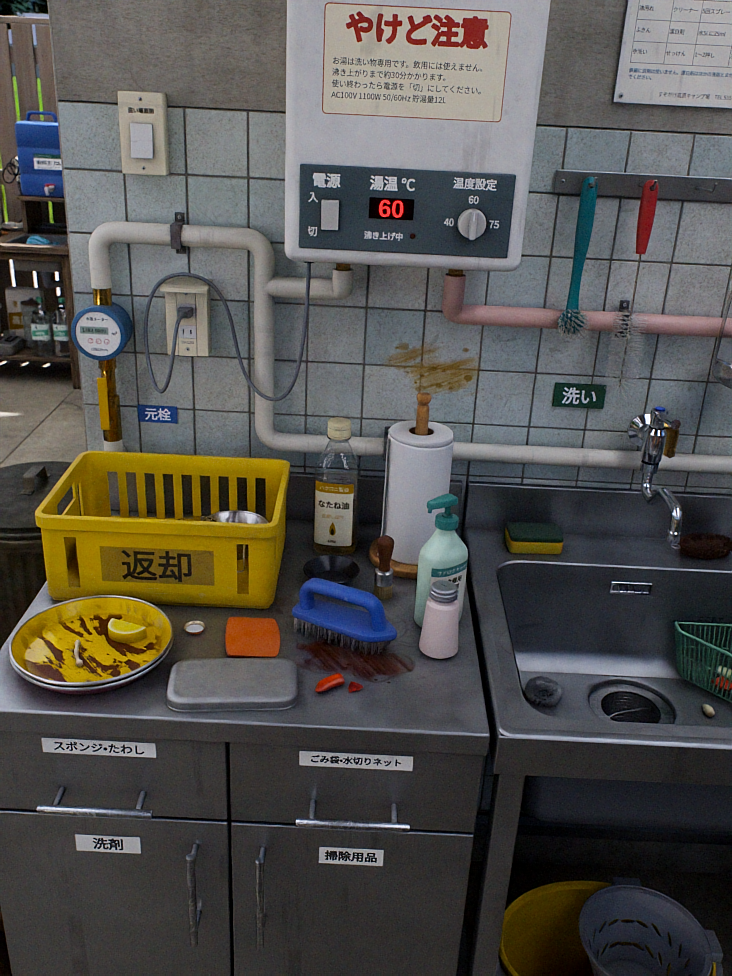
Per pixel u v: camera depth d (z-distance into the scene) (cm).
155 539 135.1
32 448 412.2
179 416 163.3
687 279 151.4
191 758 120.7
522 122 121.8
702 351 156.4
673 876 204.9
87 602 135.7
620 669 164.5
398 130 122.6
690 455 160.5
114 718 116.3
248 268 152.4
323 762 120.4
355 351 157.7
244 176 146.3
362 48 118.5
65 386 492.6
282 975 137.6
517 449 160.0
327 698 121.5
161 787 122.8
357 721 117.4
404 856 127.1
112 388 157.1
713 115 141.1
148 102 139.0
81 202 148.4
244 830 125.7
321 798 123.0
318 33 117.9
